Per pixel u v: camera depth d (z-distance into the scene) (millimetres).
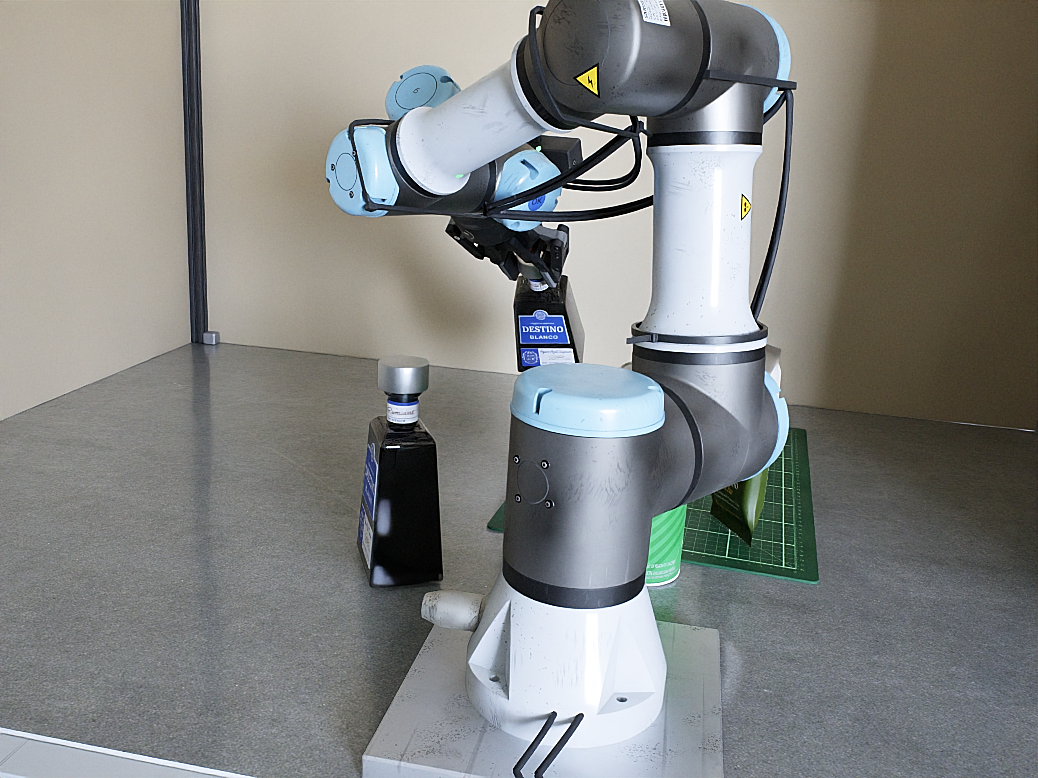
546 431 515
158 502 875
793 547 860
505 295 1370
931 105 1201
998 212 1219
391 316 1410
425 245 1372
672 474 551
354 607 713
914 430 1250
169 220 1363
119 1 1190
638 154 612
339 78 1332
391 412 734
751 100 572
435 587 751
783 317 1305
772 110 617
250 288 1441
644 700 553
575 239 1330
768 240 1282
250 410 1156
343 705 594
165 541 798
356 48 1317
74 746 543
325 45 1324
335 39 1319
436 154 619
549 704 535
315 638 667
